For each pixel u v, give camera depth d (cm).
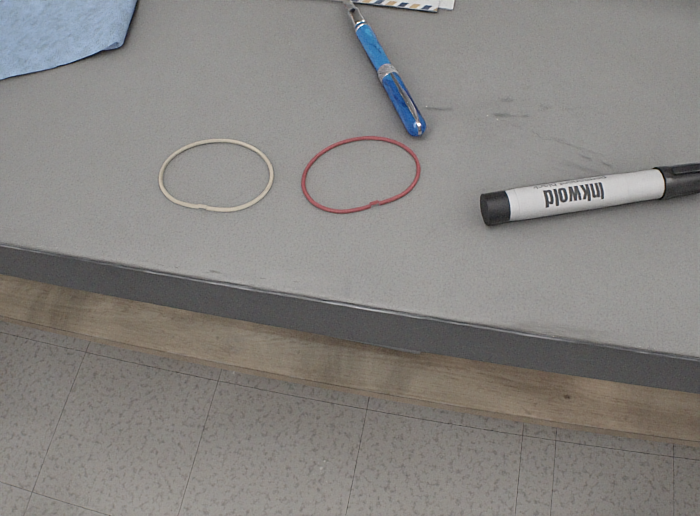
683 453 114.2
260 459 117.2
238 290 33.5
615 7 45.0
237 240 34.8
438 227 34.9
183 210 36.1
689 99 39.8
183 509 112.4
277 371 102.9
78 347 130.3
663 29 43.6
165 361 128.2
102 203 36.5
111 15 44.2
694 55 42.1
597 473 113.3
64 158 38.6
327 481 114.7
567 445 116.4
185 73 42.2
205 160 38.0
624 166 36.8
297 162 37.6
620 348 30.7
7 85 42.6
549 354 32.6
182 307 37.0
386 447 117.8
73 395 124.6
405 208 35.6
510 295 32.5
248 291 33.3
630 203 35.4
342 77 41.4
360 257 34.0
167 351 105.3
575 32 43.4
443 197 35.9
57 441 119.5
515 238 34.3
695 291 32.2
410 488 113.5
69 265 35.4
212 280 33.7
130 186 37.1
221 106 40.3
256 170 37.4
